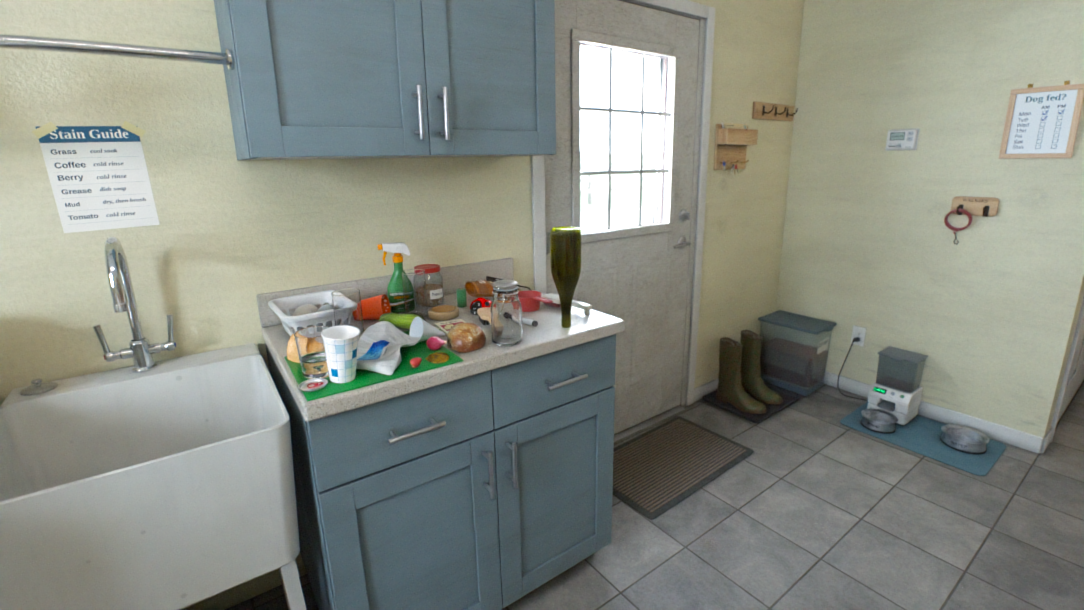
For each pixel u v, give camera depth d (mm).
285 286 1503
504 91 1475
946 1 2343
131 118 1223
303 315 1276
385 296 1546
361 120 1252
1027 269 2251
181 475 904
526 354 1293
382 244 1548
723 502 2032
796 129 3008
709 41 2412
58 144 1153
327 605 1241
